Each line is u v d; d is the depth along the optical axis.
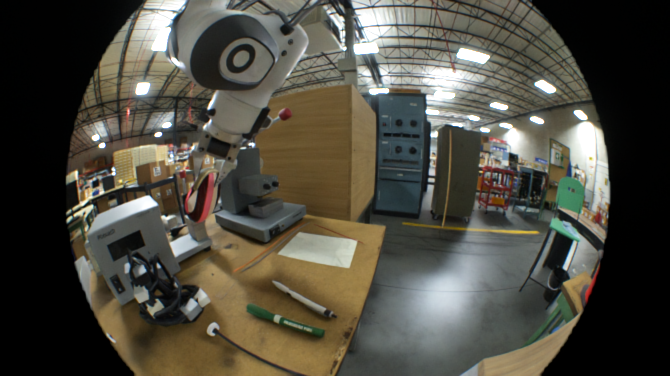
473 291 0.961
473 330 0.614
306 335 0.185
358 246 0.433
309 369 0.130
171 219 0.280
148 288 0.095
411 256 1.607
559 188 0.571
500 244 1.503
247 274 0.303
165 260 0.208
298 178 0.730
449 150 2.105
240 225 0.439
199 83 0.104
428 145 3.956
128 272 0.074
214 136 0.205
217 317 0.180
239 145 0.247
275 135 0.723
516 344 0.283
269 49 0.124
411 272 1.363
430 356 0.553
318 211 0.733
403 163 2.403
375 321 0.898
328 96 0.598
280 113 0.415
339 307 0.242
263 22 0.103
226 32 0.076
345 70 3.353
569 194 0.432
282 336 0.178
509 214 2.390
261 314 0.200
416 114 2.152
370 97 2.322
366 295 0.268
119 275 0.083
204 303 0.177
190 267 0.276
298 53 0.178
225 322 0.176
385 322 0.880
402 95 2.152
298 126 0.672
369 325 0.869
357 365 0.586
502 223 2.062
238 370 0.103
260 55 0.123
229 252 0.370
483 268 1.193
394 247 1.801
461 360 0.438
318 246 0.431
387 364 0.570
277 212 0.528
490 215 2.460
